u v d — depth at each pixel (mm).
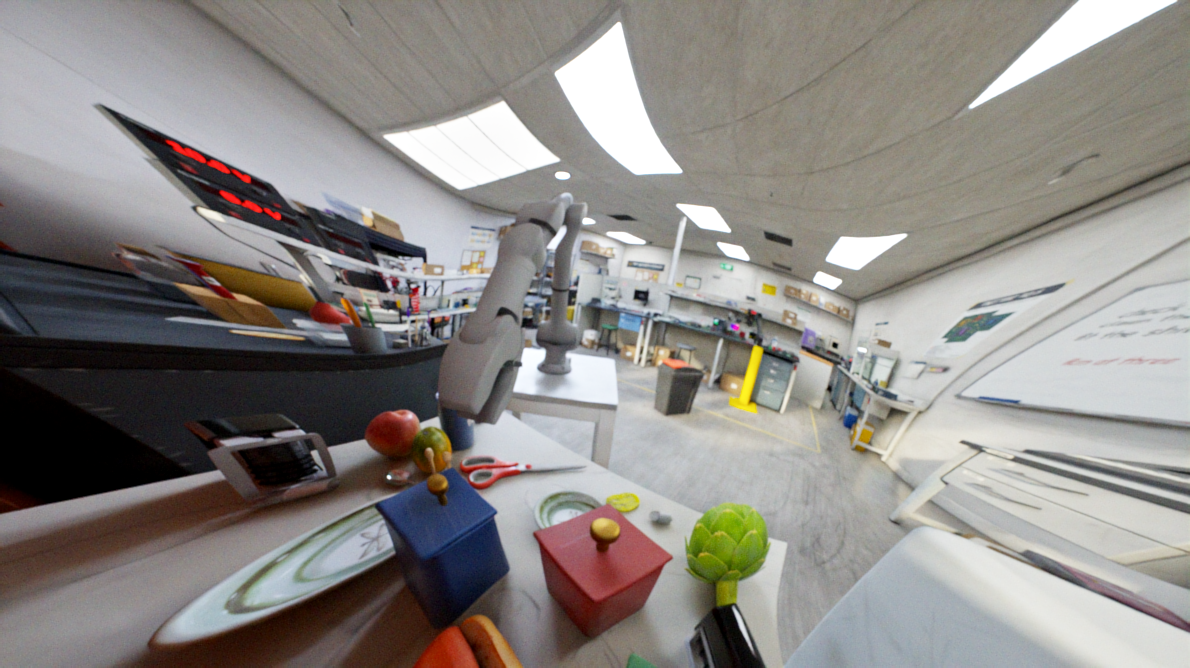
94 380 453
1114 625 174
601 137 1738
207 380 481
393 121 2353
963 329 2309
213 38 2411
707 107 1376
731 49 1190
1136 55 1449
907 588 213
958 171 1745
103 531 248
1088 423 1626
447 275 2448
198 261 840
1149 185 2070
